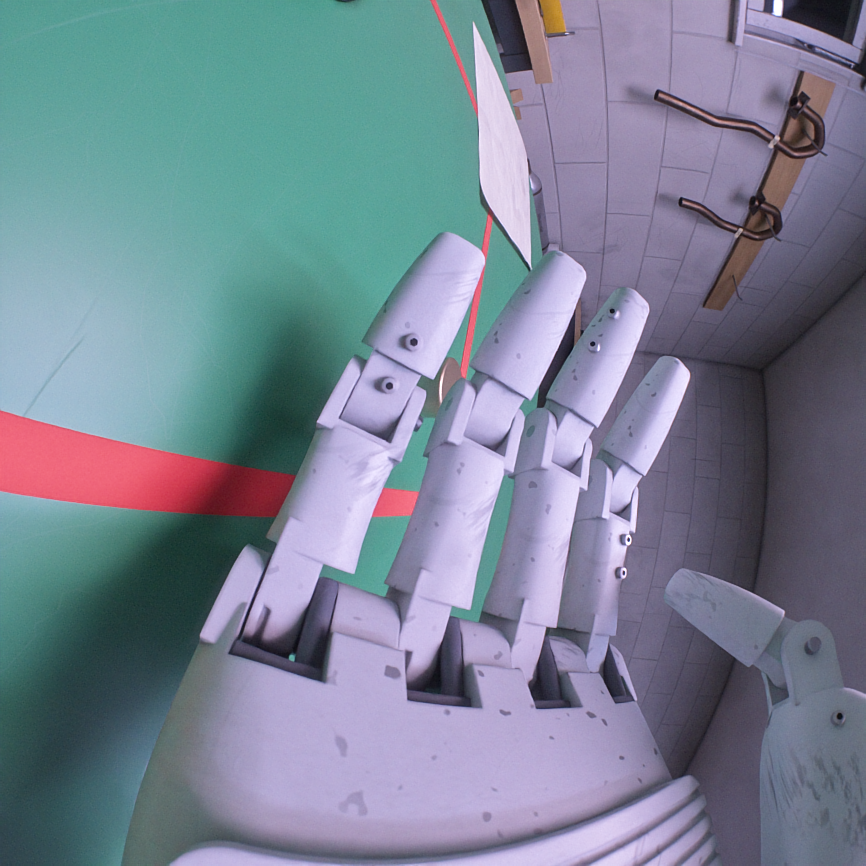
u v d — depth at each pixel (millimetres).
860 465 652
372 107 83
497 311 277
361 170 89
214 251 53
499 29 298
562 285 54
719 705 1160
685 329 1577
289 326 78
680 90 442
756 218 697
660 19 265
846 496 720
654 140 649
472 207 191
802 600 854
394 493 142
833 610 618
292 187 67
